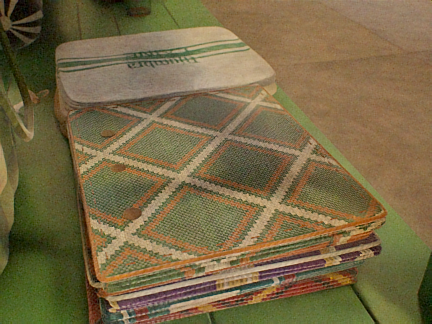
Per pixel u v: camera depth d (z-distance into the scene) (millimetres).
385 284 446
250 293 416
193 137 517
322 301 429
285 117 555
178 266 362
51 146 652
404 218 845
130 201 421
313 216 404
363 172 966
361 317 414
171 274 364
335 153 640
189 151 491
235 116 558
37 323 408
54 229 509
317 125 1132
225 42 830
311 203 419
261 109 572
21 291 437
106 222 398
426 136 1090
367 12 1936
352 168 610
